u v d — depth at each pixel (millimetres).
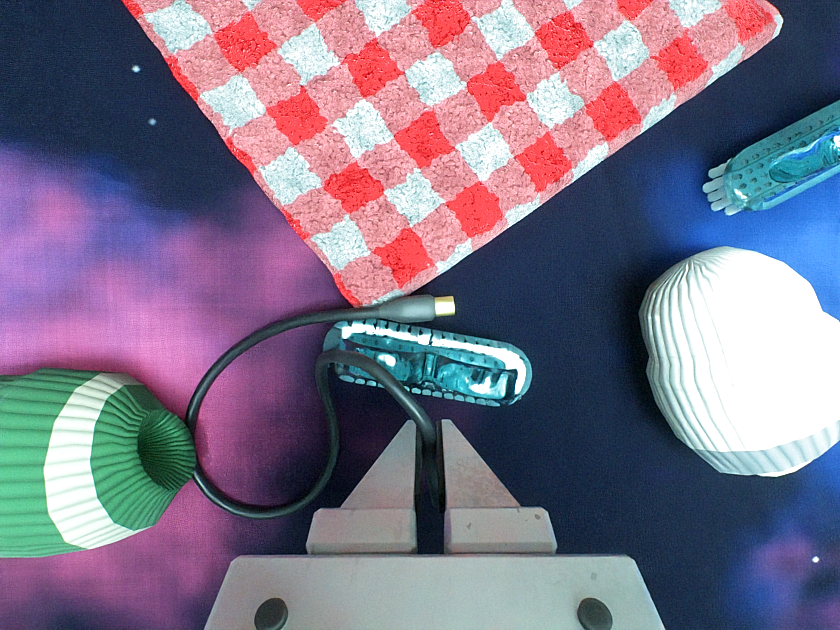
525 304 202
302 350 198
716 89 200
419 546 206
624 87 182
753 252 169
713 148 201
